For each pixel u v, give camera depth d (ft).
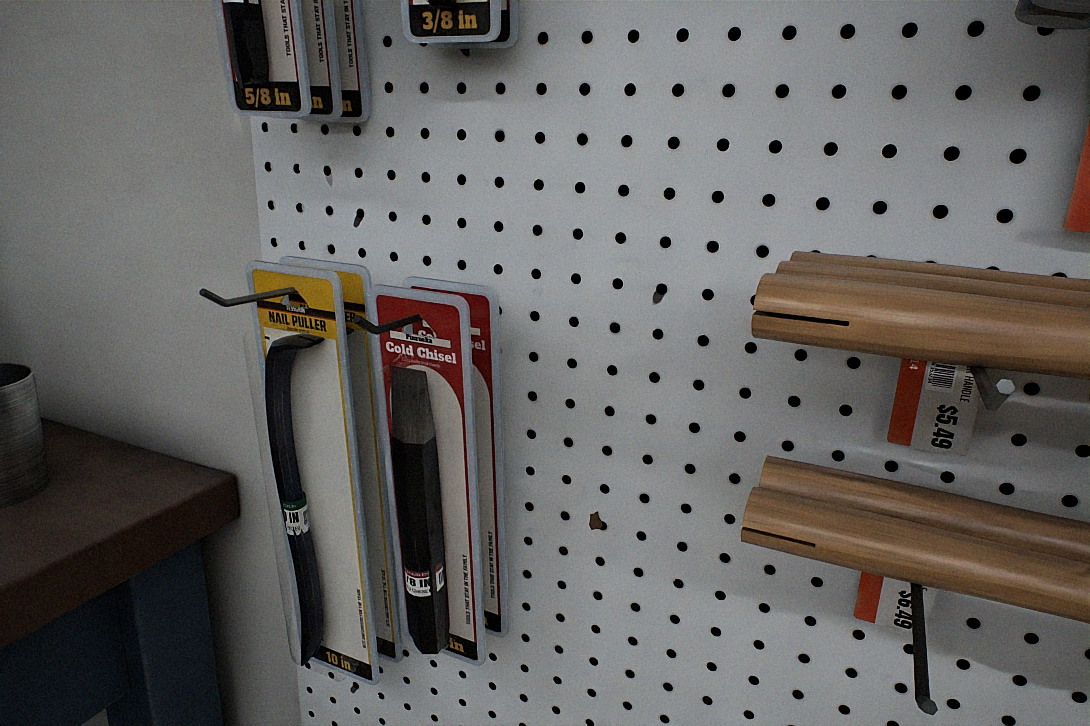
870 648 1.289
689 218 1.228
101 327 2.248
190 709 2.228
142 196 2.018
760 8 1.100
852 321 0.744
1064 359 0.679
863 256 1.129
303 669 1.995
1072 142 0.982
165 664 2.115
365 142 1.464
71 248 2.210
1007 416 1.101
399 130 1.423
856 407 1.192
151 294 2.109
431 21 1.220
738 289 1.224
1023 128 1.001
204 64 1.801
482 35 1.188
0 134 2.213
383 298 1.275
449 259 1.451
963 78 1.015
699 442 1.325
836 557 0.958
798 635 1.341
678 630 1.449
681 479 1.360
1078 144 0.980
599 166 1.271
